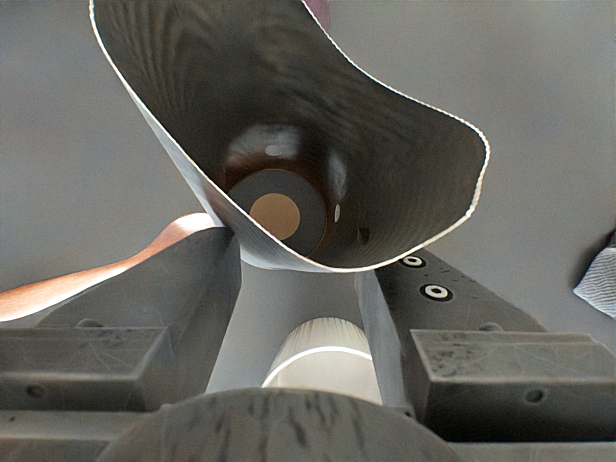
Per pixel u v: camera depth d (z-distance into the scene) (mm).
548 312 263
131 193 283
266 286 272
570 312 262
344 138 150
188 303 86
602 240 267
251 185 200
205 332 92
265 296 271
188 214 267
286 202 200
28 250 281
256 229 95
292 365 259
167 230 269
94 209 282
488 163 275
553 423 59
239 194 198
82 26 298
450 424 59
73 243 280
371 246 111
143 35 108
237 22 127
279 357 198
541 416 58
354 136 144
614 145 274
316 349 172
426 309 85
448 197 93
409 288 94
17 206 285
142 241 278
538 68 282
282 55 139
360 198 158
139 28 106
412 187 119
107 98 291
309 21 118
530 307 264
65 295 268
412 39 287
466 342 64
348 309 268
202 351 89
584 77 280
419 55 286
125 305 85
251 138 179
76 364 57
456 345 63
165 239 270
